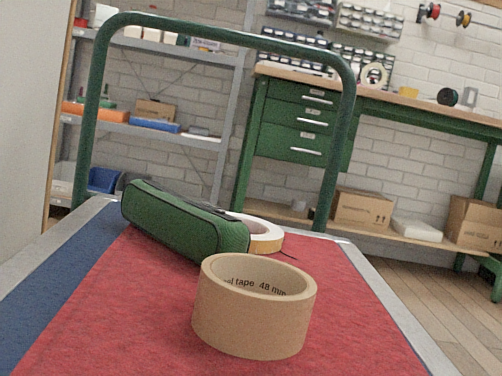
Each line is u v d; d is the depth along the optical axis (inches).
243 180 84.87
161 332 13.64
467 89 101.79
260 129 83.27
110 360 11.71
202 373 12.01
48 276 15.94
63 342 12.01
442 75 102.90
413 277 99.41
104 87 100.23
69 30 35.93
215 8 98.03
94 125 34.93
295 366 13.23
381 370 13.93
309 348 14.45
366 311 18.27
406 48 101.40
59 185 88.75
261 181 105.88
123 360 11.84
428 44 101.41
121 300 15.06
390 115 101.64
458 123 84.72
